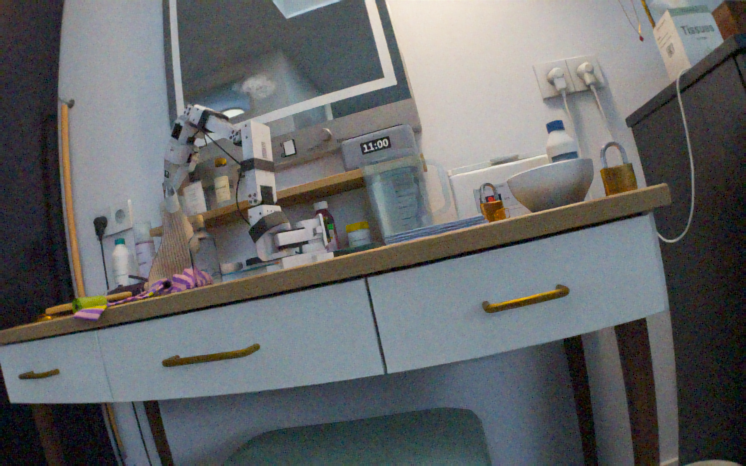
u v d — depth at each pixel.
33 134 0.985
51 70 1.064
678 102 0.579
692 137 0.566
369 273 0.471
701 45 0.528
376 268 0.439
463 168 0.701
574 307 0.411
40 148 1.010
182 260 0.770
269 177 0.691
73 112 1.092
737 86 0.413
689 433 0.702
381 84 0.869
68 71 1.104
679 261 0.699
